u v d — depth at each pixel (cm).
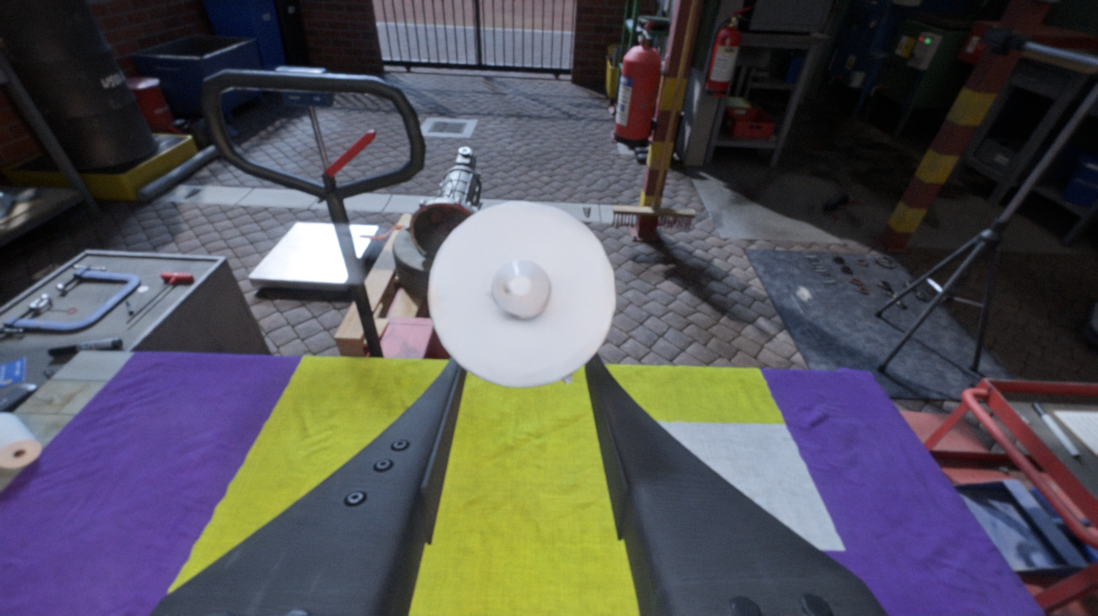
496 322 12.1
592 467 67.2
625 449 11.6
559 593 54.4
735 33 293.7
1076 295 246.2
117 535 57.4
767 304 229.7
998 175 324.7
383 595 7.9
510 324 12.1
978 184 356.6
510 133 403.4
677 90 215.2
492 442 69.8
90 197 260.5
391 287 217.0
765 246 272.8
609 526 60.7
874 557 59.0
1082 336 220.1
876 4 442.7
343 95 469.7
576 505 62.7
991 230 168.9
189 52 410.7
